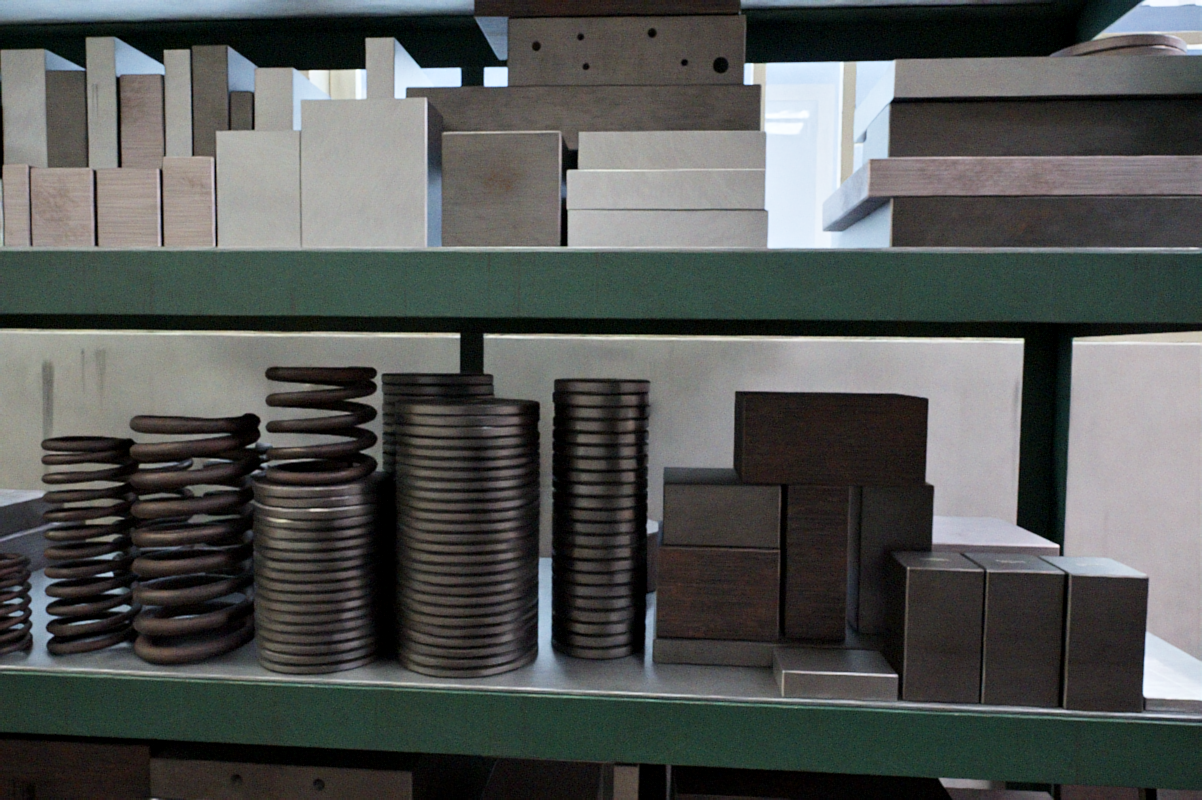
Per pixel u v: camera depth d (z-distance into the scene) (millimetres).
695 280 678
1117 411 1229
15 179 731
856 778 757
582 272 685
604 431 771
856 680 695
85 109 846
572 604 785
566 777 965
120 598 792
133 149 846
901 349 1248
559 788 940
